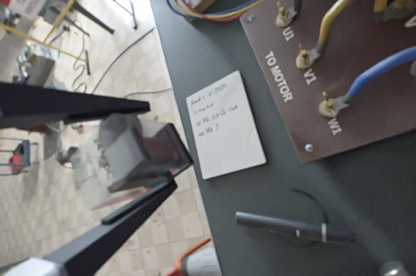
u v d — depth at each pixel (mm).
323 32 190
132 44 1785
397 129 186
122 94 1808
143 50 1706
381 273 189
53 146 2462
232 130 297
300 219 243
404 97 186
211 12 347
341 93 213
